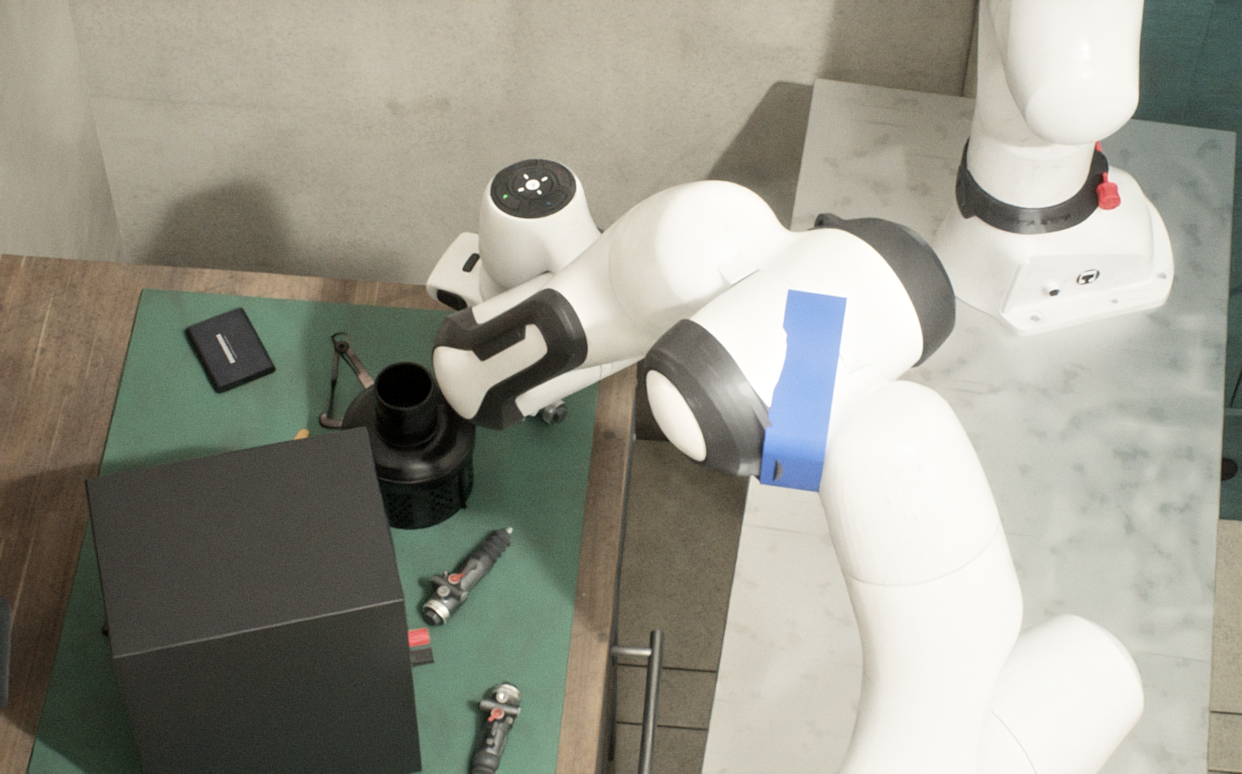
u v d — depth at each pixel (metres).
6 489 2.366
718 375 1.734
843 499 1.743
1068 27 2.201
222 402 2.417
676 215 1.822
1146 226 2.515
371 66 2.893
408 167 3.024
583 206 2.144
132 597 1.986
